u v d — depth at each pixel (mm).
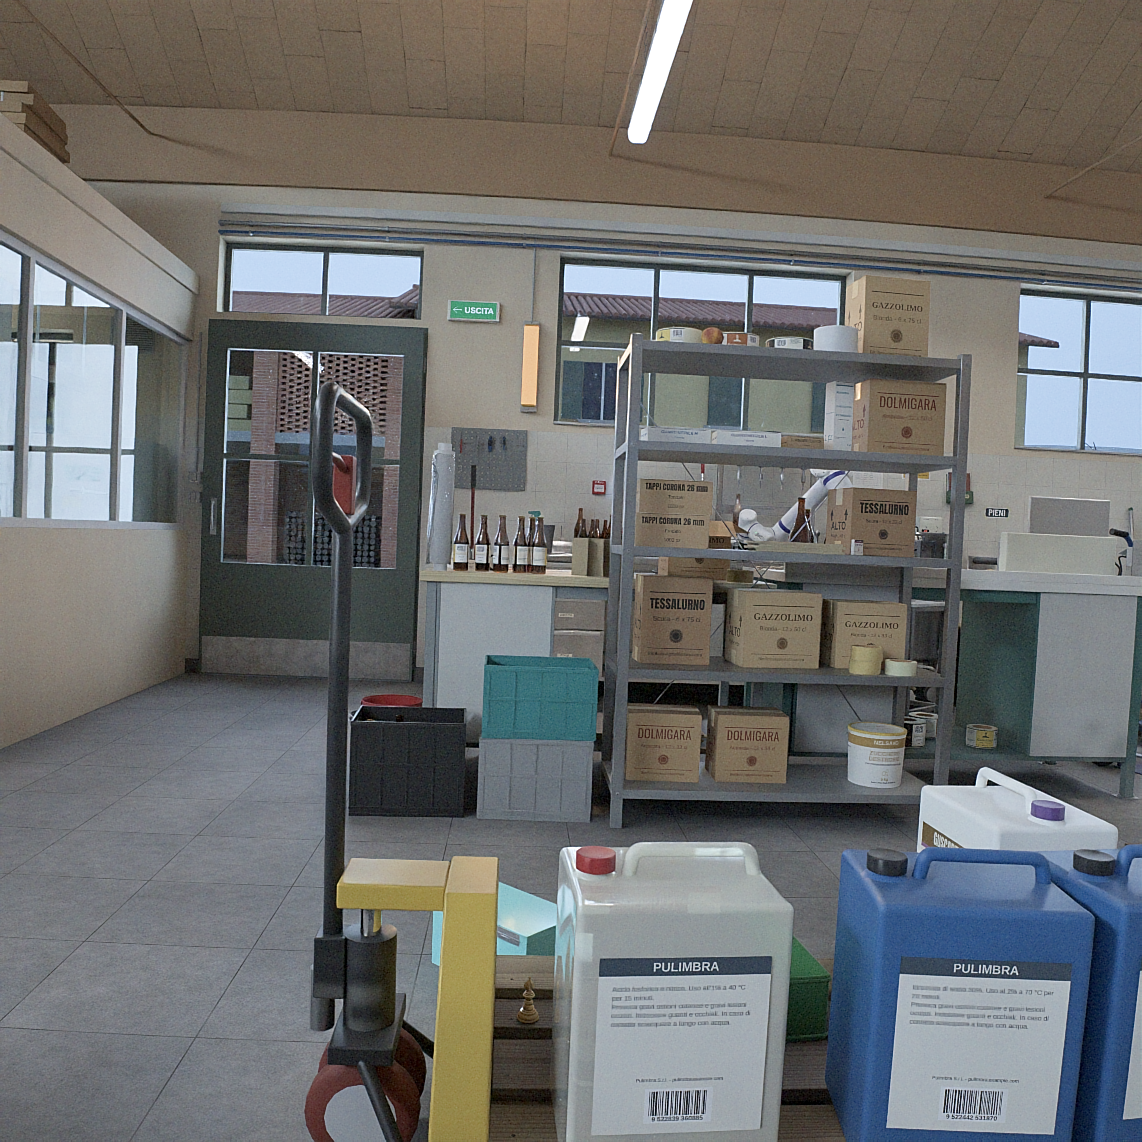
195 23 5412
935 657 5713
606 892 1215
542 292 6136
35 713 4160
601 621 5518
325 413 1245
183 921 2282
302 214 6000
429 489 6155
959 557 3222
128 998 1886
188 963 2060
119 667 5077
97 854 2708
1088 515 3916
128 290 4972
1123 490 6389
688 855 1289
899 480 6307
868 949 1246
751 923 1186
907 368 3248
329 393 1260
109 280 4730
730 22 5384
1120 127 5951
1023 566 3849
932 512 6327
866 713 3721
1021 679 3833
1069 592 3722
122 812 3119
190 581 6103
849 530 3360
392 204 6063
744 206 6142
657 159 6100
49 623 4268
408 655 6139
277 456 6050
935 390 3311
